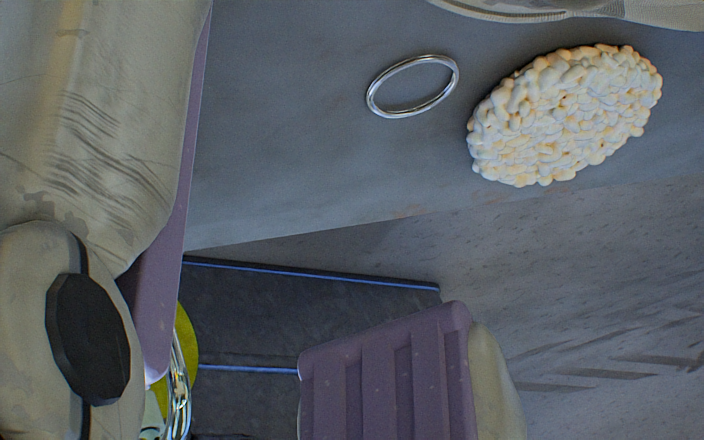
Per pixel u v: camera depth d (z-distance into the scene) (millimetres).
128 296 82
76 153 81
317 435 128
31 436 69
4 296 69
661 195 2687
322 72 504
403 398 127
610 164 620
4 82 84
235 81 493
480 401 125
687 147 628
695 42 560
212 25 465
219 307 2340
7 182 78
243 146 526
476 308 2848
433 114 547
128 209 82
